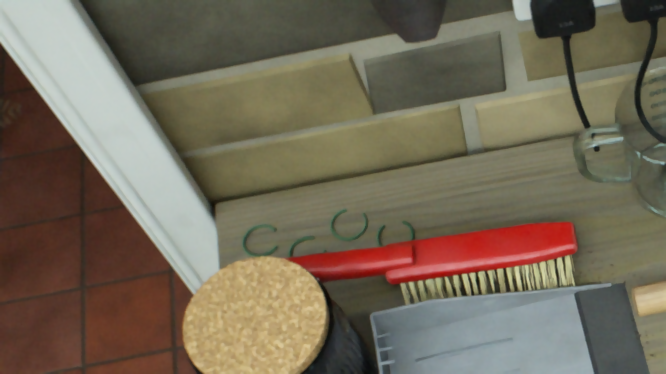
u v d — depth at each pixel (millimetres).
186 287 2078
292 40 966
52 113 2253
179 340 2033
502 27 1010
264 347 884
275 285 907
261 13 929
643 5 945
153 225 1107
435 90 1050
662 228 1091
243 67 988
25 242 2128
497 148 1149
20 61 895
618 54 1065
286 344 884
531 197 1109
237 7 919
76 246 2121
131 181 1049
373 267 1004
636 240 1086
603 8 1015
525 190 1113
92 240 2126
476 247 1017
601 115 1134
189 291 2075
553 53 1049
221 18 926
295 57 990
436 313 1029
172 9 908
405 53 1011
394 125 1091
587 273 1072
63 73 915
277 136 1076
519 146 1135
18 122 2246
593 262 1077
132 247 2117
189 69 971
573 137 1138
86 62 900
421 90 1046
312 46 979
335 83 1015
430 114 1089
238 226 1104
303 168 1113
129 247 2117
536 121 1121
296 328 890
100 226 2138
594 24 956
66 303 2070
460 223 1099
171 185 1055
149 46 937
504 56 1044
